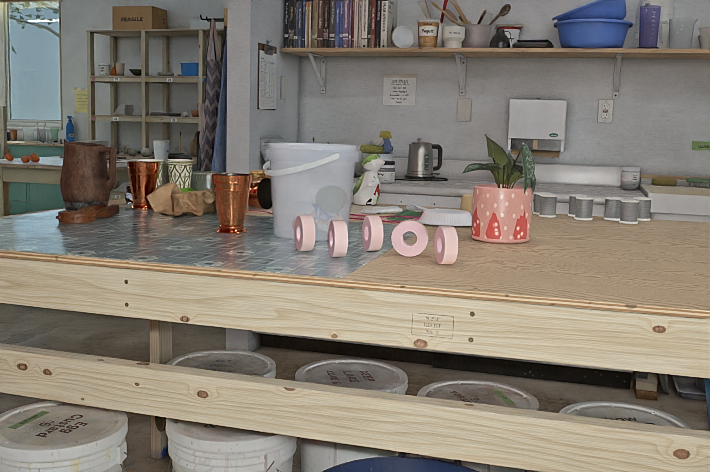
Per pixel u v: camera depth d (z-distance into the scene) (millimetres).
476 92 4132
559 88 4011
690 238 1872
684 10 3799
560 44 3792
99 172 2086
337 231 1437
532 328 1190
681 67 3835
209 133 3902
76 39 7752
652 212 3354
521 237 1712
